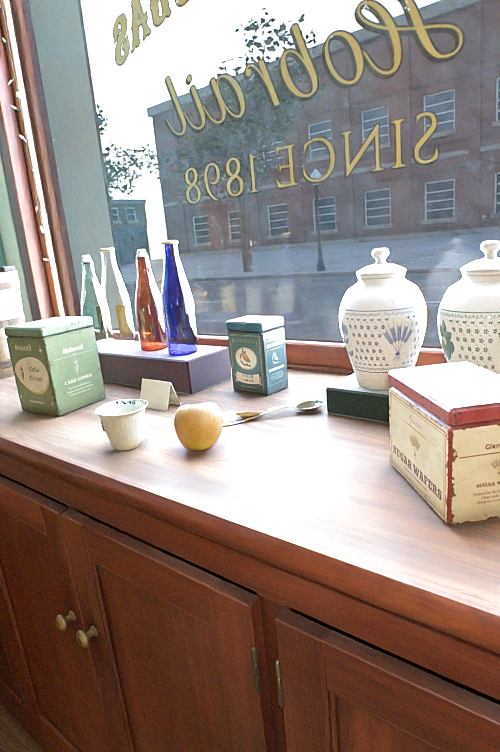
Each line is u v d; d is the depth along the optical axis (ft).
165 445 2.443
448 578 1.330
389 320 2.319
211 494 1.914
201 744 2.387
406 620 1.470
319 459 2.127
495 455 1.507
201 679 2.226
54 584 3.006
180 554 2.122
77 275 5.923
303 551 1.526
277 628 1.763
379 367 2.434
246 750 2.101
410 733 1.501
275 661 1.807
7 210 5.262
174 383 3.316
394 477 1.909
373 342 2.378
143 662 2.539
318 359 3.483
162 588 2.182
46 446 2.578
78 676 3.163
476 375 1.747
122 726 2.867
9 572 3.464
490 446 1.497
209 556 1.996
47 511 2.727
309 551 1.515
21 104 4.903
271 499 1.835
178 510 1.864
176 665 2.334
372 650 1.580
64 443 2.597
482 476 1.520
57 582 2.918
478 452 1.498
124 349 3.785
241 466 2.132
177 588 2.105
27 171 5.136
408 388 1.739
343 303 2.491
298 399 2.951
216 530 1.748
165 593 2.177
